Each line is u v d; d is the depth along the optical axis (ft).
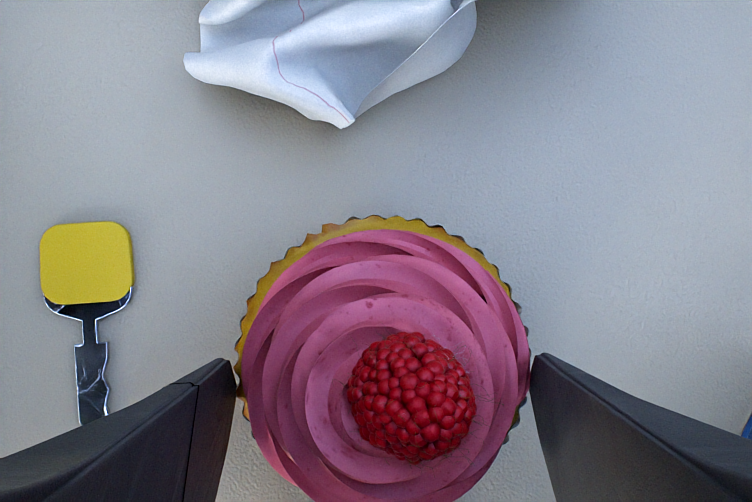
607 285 0.571
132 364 0.572
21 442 0.571
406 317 0.381
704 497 0.235
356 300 0.411
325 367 0.366
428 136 0.574
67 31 0.576
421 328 0.379
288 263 0.477
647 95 0.573
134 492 0.297
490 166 0.573
